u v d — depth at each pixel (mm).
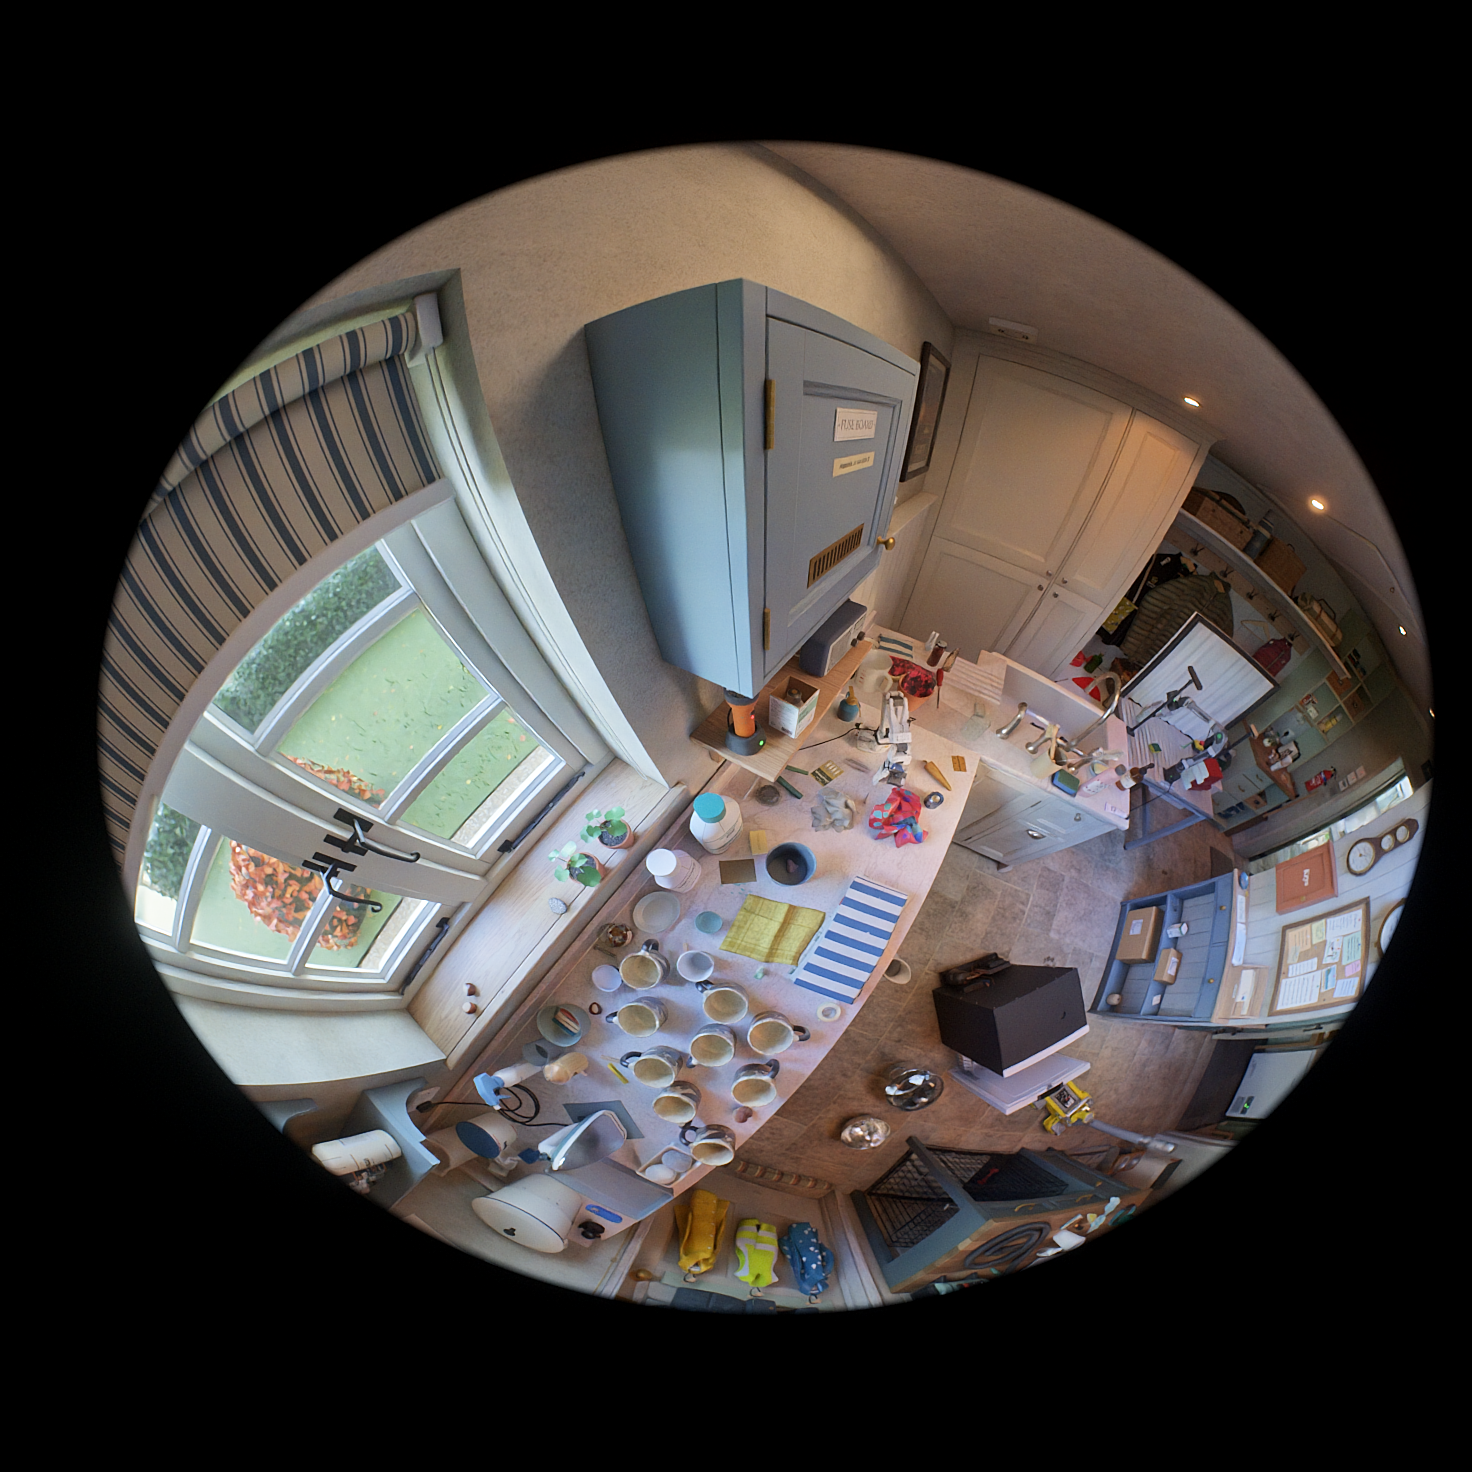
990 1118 723
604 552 323
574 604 330
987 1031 810
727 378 149
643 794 758
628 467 249
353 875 297
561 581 300
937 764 1058
